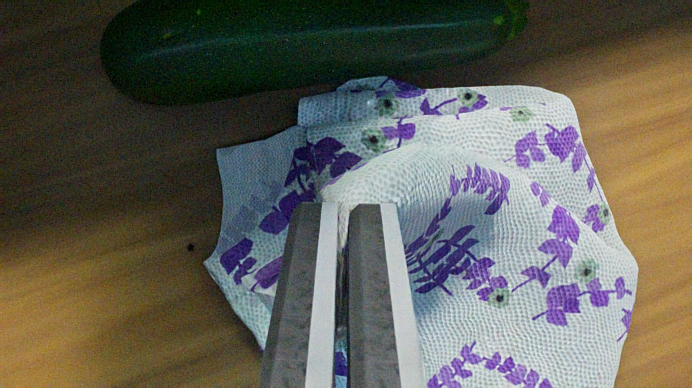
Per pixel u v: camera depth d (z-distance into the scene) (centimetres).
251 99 23.3
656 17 24.4
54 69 23.3
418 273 18.8
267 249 21.7
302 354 5.8
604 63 24.0
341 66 20.3
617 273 20.0
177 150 23.0
